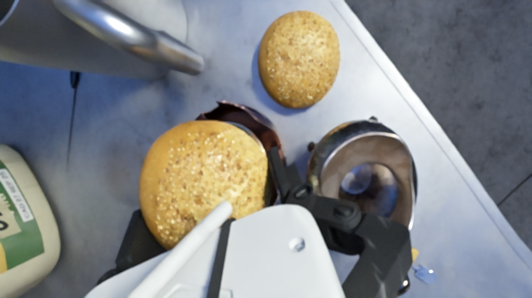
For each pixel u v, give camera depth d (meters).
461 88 1.064
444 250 0.279
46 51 0.169
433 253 0.281
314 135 0.291
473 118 1.065
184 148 0.153
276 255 0.097
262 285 0.090
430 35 1.068
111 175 0.330
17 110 0.344
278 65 0.256
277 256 0.096
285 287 0.087
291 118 0.293
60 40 0.169
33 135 0.344
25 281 0.309
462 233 0.276
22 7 0.140
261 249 0.101
